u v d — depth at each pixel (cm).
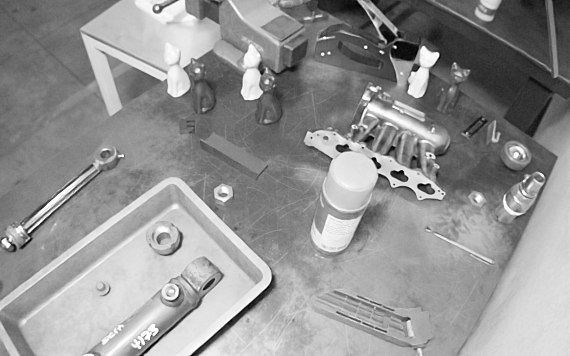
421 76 83.8
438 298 63.1
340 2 249.8
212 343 57.5
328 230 59.1
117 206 68.7
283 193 72.3
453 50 243.7
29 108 196.8
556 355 39.4
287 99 84.8
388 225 70.0
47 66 214.7
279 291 62.5
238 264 63.6
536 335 48.1
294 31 81.7
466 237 69.6
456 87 81.0
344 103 85.3
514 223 71.7
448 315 61.6
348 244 64.8
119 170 72.7
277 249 66.4
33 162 178.6
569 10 119.6
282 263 65.1
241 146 77.4
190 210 66.8
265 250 66.2
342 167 51.4
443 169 77.5
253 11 83.7
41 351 53.8
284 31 81.5
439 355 58.0
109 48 103.3
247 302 55.8
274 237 67.6
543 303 53.1
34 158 179.9
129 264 62.7
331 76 89.6
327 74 89.9
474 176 77.1
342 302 60.0
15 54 219.8
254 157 75.0
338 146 73.8
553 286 53.7
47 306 57.7
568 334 40.0
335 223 56.7
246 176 73.8
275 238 67.5
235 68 87.7
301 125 81.1
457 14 109.0
